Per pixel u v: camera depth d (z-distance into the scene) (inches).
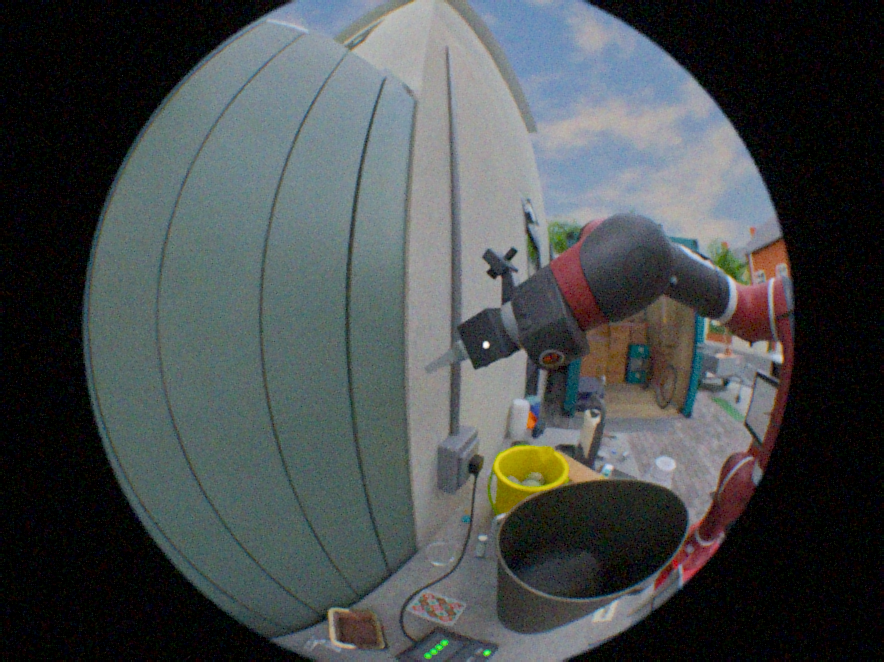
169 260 2.69
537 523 8.50
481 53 36.97
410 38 12.21
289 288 6.87
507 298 9.67
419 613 5.58
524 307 7.95
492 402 26.26
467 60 22.15
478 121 23.03
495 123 32.05
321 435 7.90
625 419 81.29
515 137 54.52
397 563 10.87
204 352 4.05
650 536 3.77
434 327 14.52
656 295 5.15
